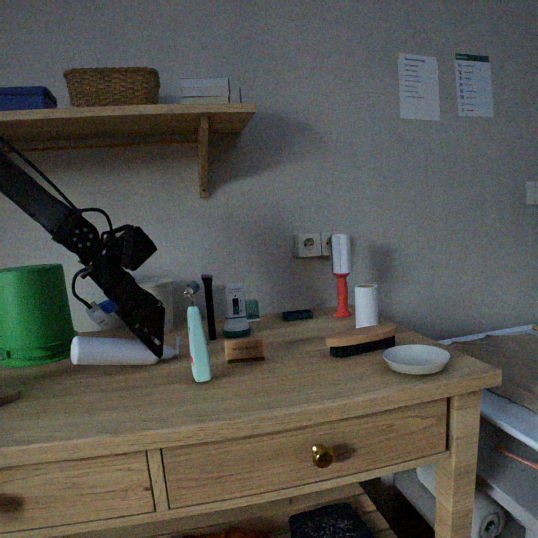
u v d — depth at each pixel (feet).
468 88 4.287
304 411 1.860
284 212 3.937
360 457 2.067
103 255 2.417
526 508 2.237
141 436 1.696
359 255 4.158
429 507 3.753
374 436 2.074
